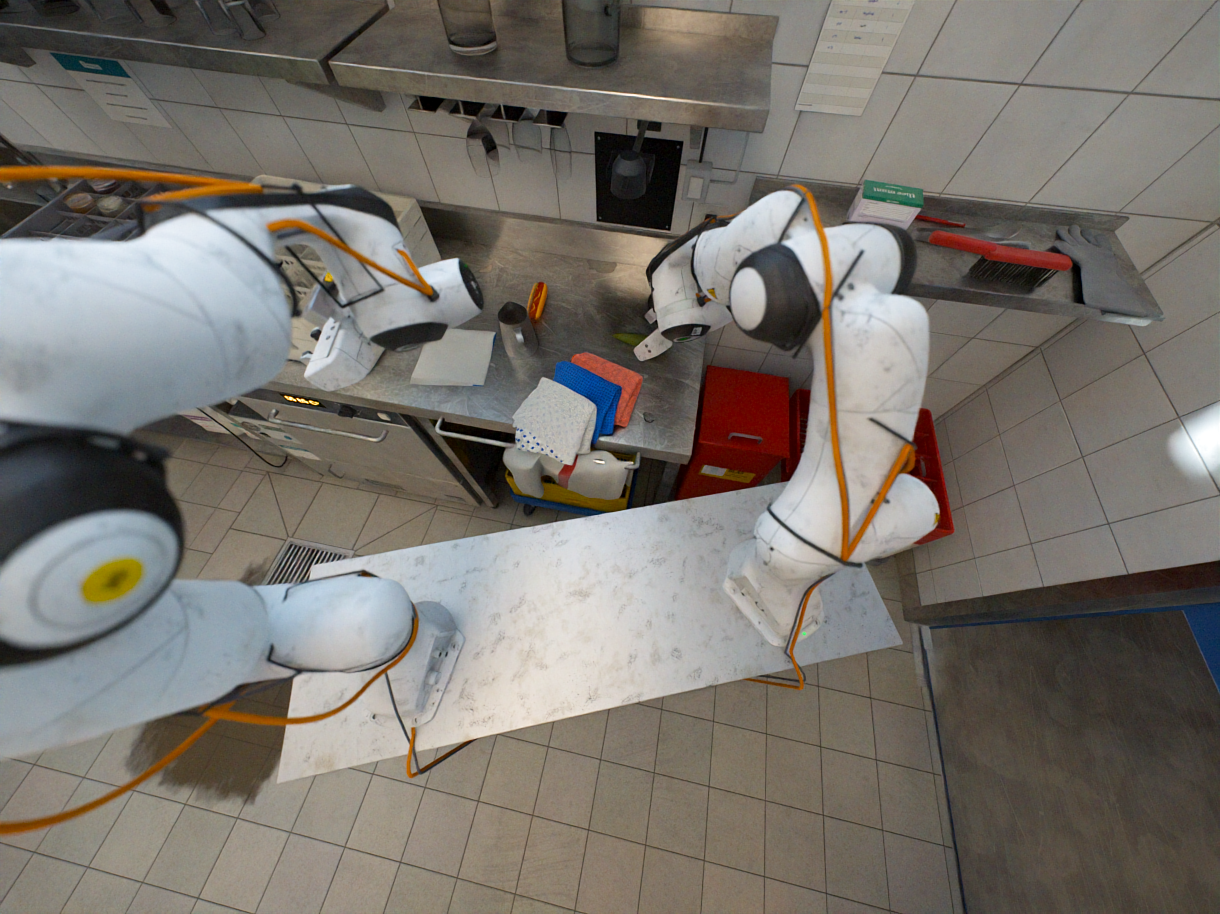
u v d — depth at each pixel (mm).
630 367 1070
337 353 553
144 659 273
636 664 763
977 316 1214
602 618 800
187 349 251
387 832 1317
